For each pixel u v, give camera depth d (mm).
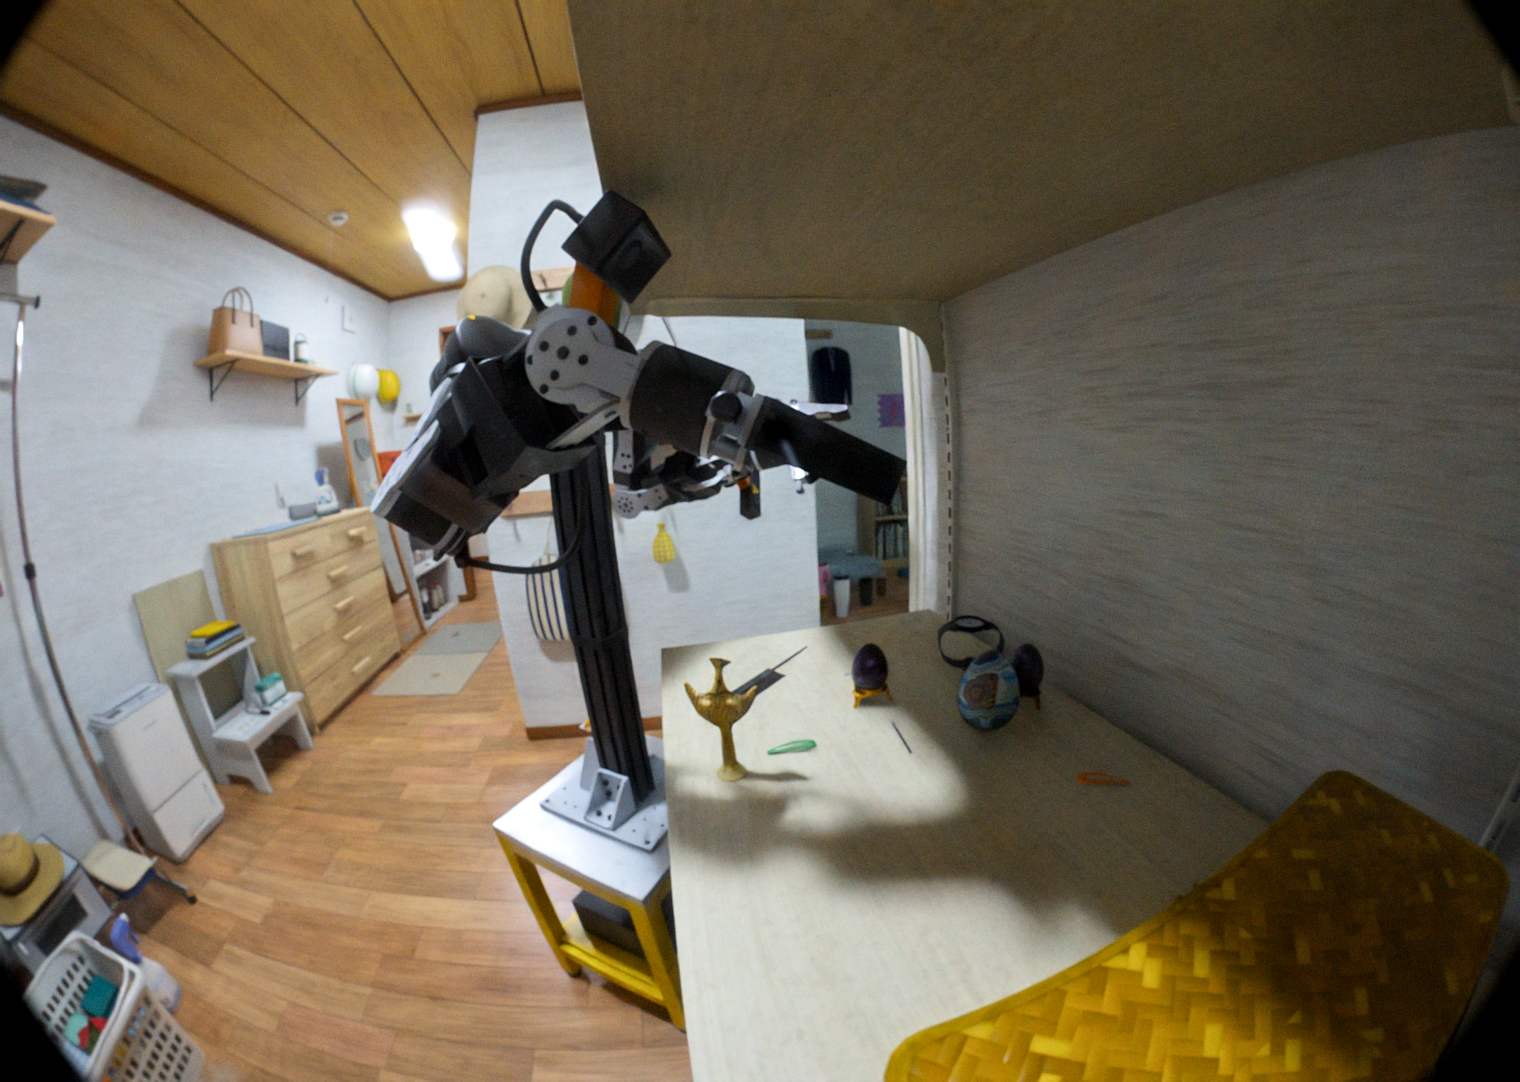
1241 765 244
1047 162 233
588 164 1442
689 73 168
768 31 143
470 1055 495
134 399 893
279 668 1472
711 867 289
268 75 678
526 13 912
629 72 161
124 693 689
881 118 208
